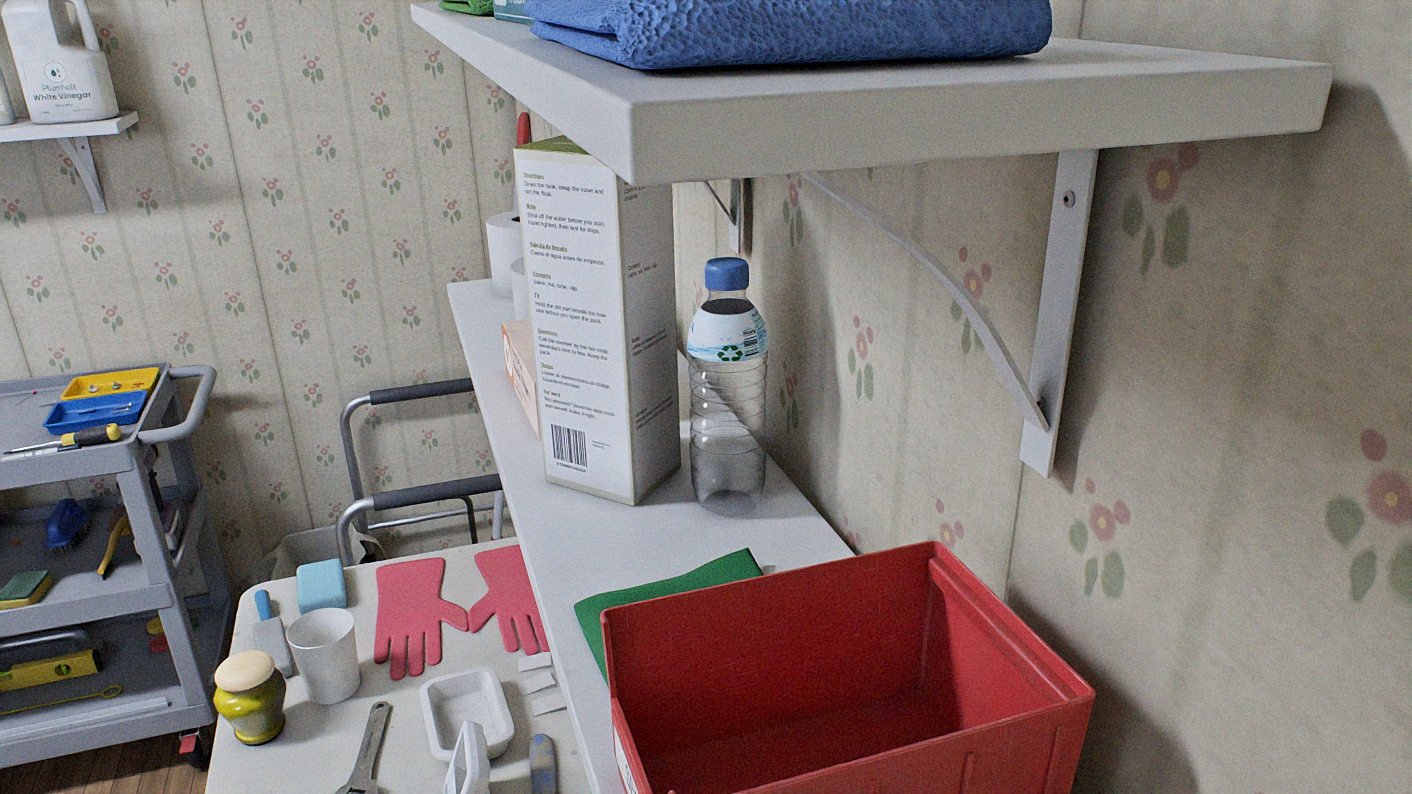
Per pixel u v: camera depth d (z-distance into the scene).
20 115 1.947
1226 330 0.382
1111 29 0.417
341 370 2.363
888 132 0.267
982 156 0.280
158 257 2.134
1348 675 0.350
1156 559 0.439
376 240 2.270
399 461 2.503
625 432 0.775
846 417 0.741
